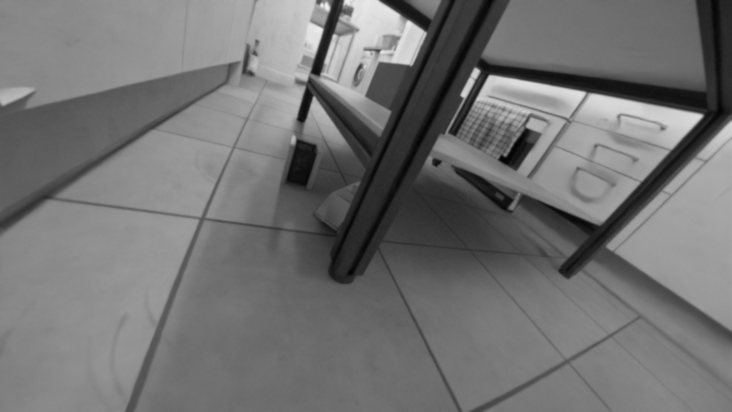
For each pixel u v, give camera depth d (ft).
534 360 1.220
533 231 3.902
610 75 2.368
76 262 0.713
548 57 2.740
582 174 3.203
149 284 0.770
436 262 1.727
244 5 3.035
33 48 0.528
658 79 1.980
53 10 0.554
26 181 0.769
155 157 1.402
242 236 1.170
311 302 1.013
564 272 2.592
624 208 2.194
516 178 1.968
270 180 1.766
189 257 0.934
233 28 2.768
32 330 0.529
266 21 5.961
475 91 4.341
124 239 0.864
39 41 0.539
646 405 1.231
